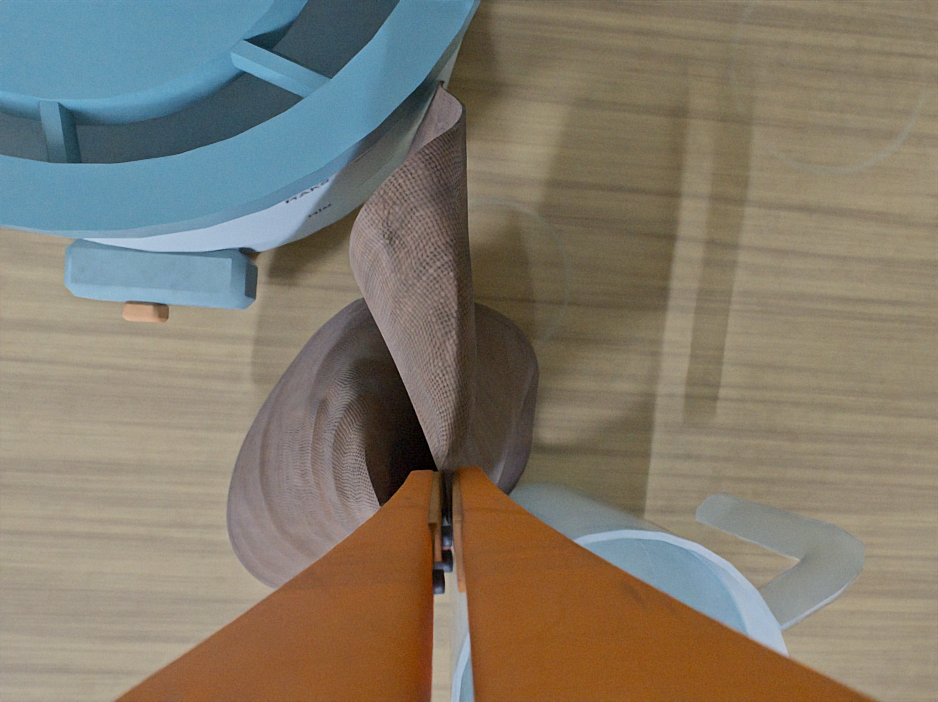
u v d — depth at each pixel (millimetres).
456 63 275
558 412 281
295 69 173
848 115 291
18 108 171
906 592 296
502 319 247
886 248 294
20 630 262
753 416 289
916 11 294
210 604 268
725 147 286
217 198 166
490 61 277
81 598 264
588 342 282
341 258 272
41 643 263
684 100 285
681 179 285
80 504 263
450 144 103
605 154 282
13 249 260
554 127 279
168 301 235
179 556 267
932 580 297
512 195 278
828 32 290
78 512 263
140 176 164
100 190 163
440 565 81
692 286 286
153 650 267
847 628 294
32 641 262
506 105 278
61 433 262
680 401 286
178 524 267
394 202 102
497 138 277
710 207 286
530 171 279
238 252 238
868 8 292
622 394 283
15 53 166
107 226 164
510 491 258
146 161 164
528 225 279
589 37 280
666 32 284
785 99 289
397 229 102
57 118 168
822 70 290
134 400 265
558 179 280
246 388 269
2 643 261
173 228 171
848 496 293
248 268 241
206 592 268
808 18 289
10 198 161
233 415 268
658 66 283
